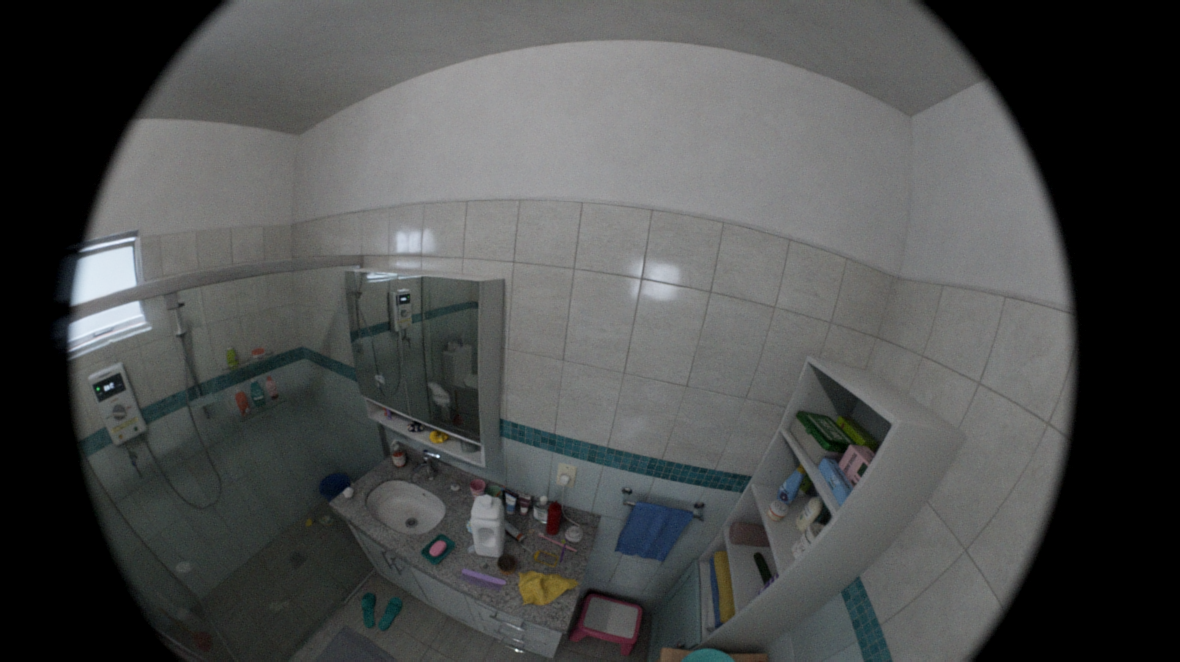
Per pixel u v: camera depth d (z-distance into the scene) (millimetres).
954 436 269
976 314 259
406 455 1337
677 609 999
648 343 831
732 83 514
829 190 540
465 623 1061
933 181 333
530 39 562
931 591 196
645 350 840
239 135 611
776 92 484
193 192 512
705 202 666
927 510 307
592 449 1010
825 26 238
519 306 905
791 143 530
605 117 651
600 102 636
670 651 650
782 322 698
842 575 437
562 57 601
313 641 715
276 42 263
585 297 839
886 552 375
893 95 306
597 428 973
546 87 651
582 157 710
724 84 523
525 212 800
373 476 1153
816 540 437
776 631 569
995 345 206
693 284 741
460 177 820
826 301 636
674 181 670
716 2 311
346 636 835
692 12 368
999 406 184
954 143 214
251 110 527
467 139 768
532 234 817
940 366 366
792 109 489
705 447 886
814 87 434
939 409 352
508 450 1125
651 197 702
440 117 758
